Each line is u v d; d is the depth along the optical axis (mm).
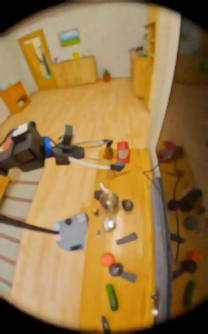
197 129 222
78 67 3036
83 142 433
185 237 252
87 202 1301
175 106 320
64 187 1441
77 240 939
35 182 1522
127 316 364
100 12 1950
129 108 2331
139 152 958
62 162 378
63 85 3522
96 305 413
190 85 221
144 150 965
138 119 2076
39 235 1119
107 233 642
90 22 2190
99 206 742
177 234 300
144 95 2330
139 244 586
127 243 598
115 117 2181
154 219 495
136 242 595
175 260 280
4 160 207
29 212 1283
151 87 1748
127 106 2387
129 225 654
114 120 2127
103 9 1877
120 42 2654
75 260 961
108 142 486
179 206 309
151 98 1911
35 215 1257
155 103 770
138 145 1706
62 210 1271
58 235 972
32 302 695
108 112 2314
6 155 198
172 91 325
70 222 1023
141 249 569
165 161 440
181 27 176
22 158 226
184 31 173
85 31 2408
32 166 286
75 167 1601
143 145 1696
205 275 144
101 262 551
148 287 446
